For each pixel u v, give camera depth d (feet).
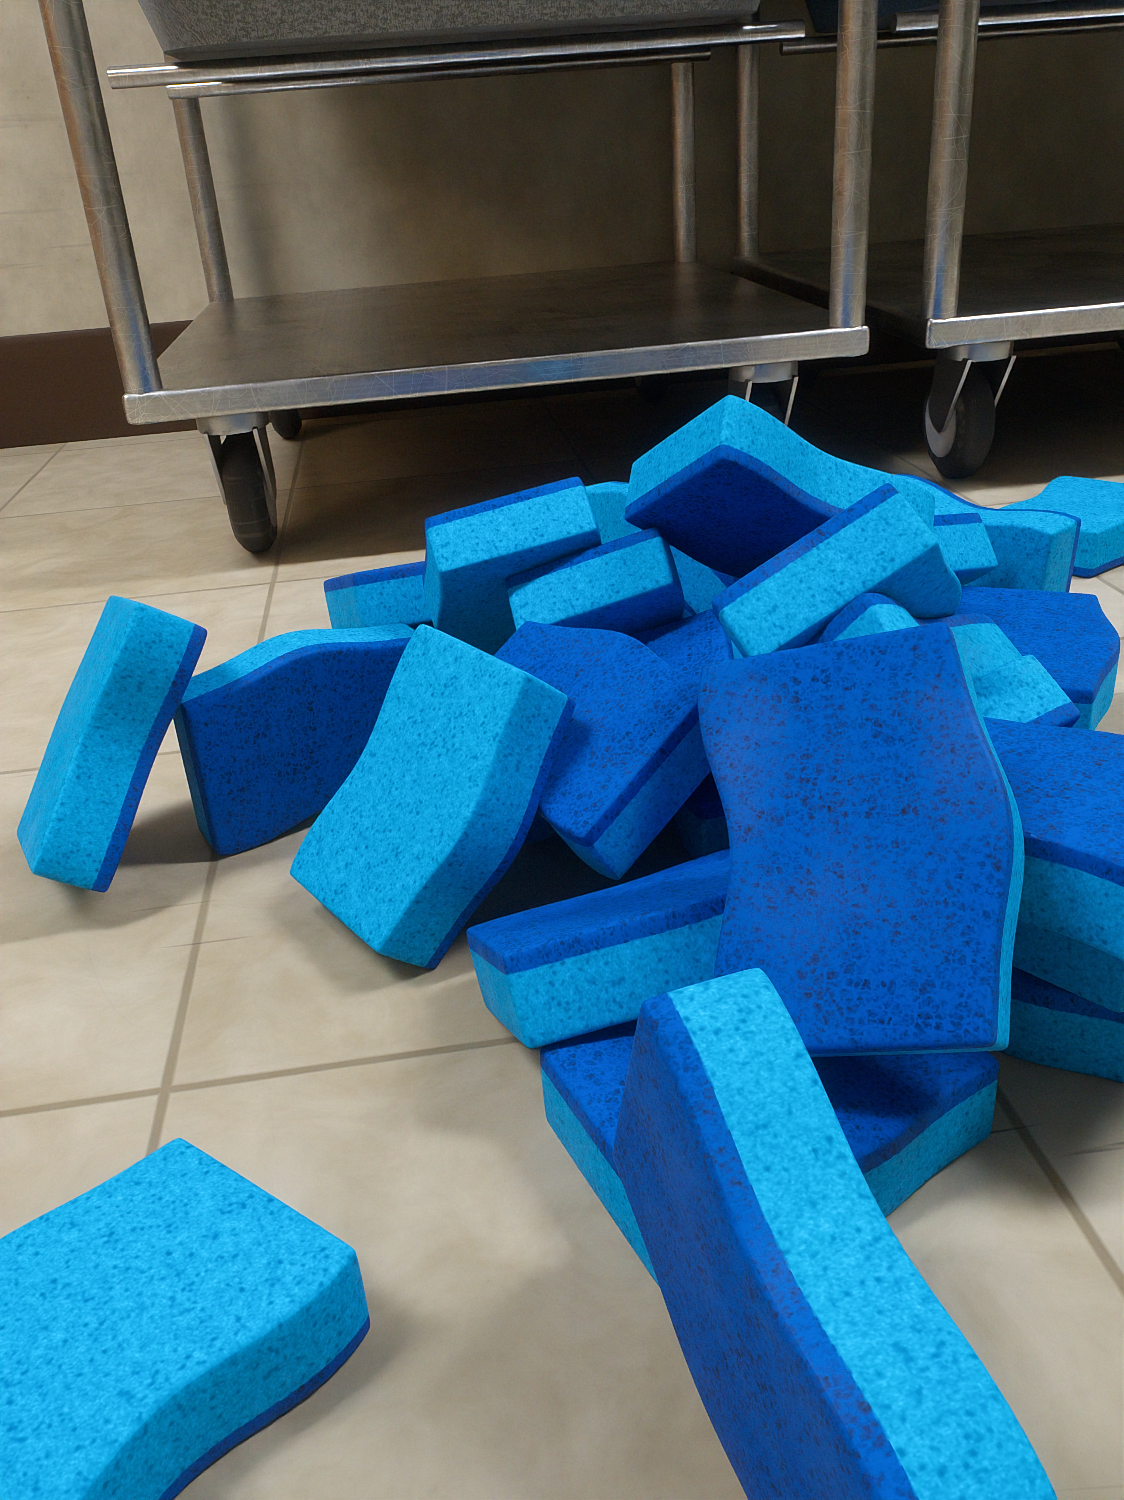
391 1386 0.882
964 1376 0.624
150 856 1.568
